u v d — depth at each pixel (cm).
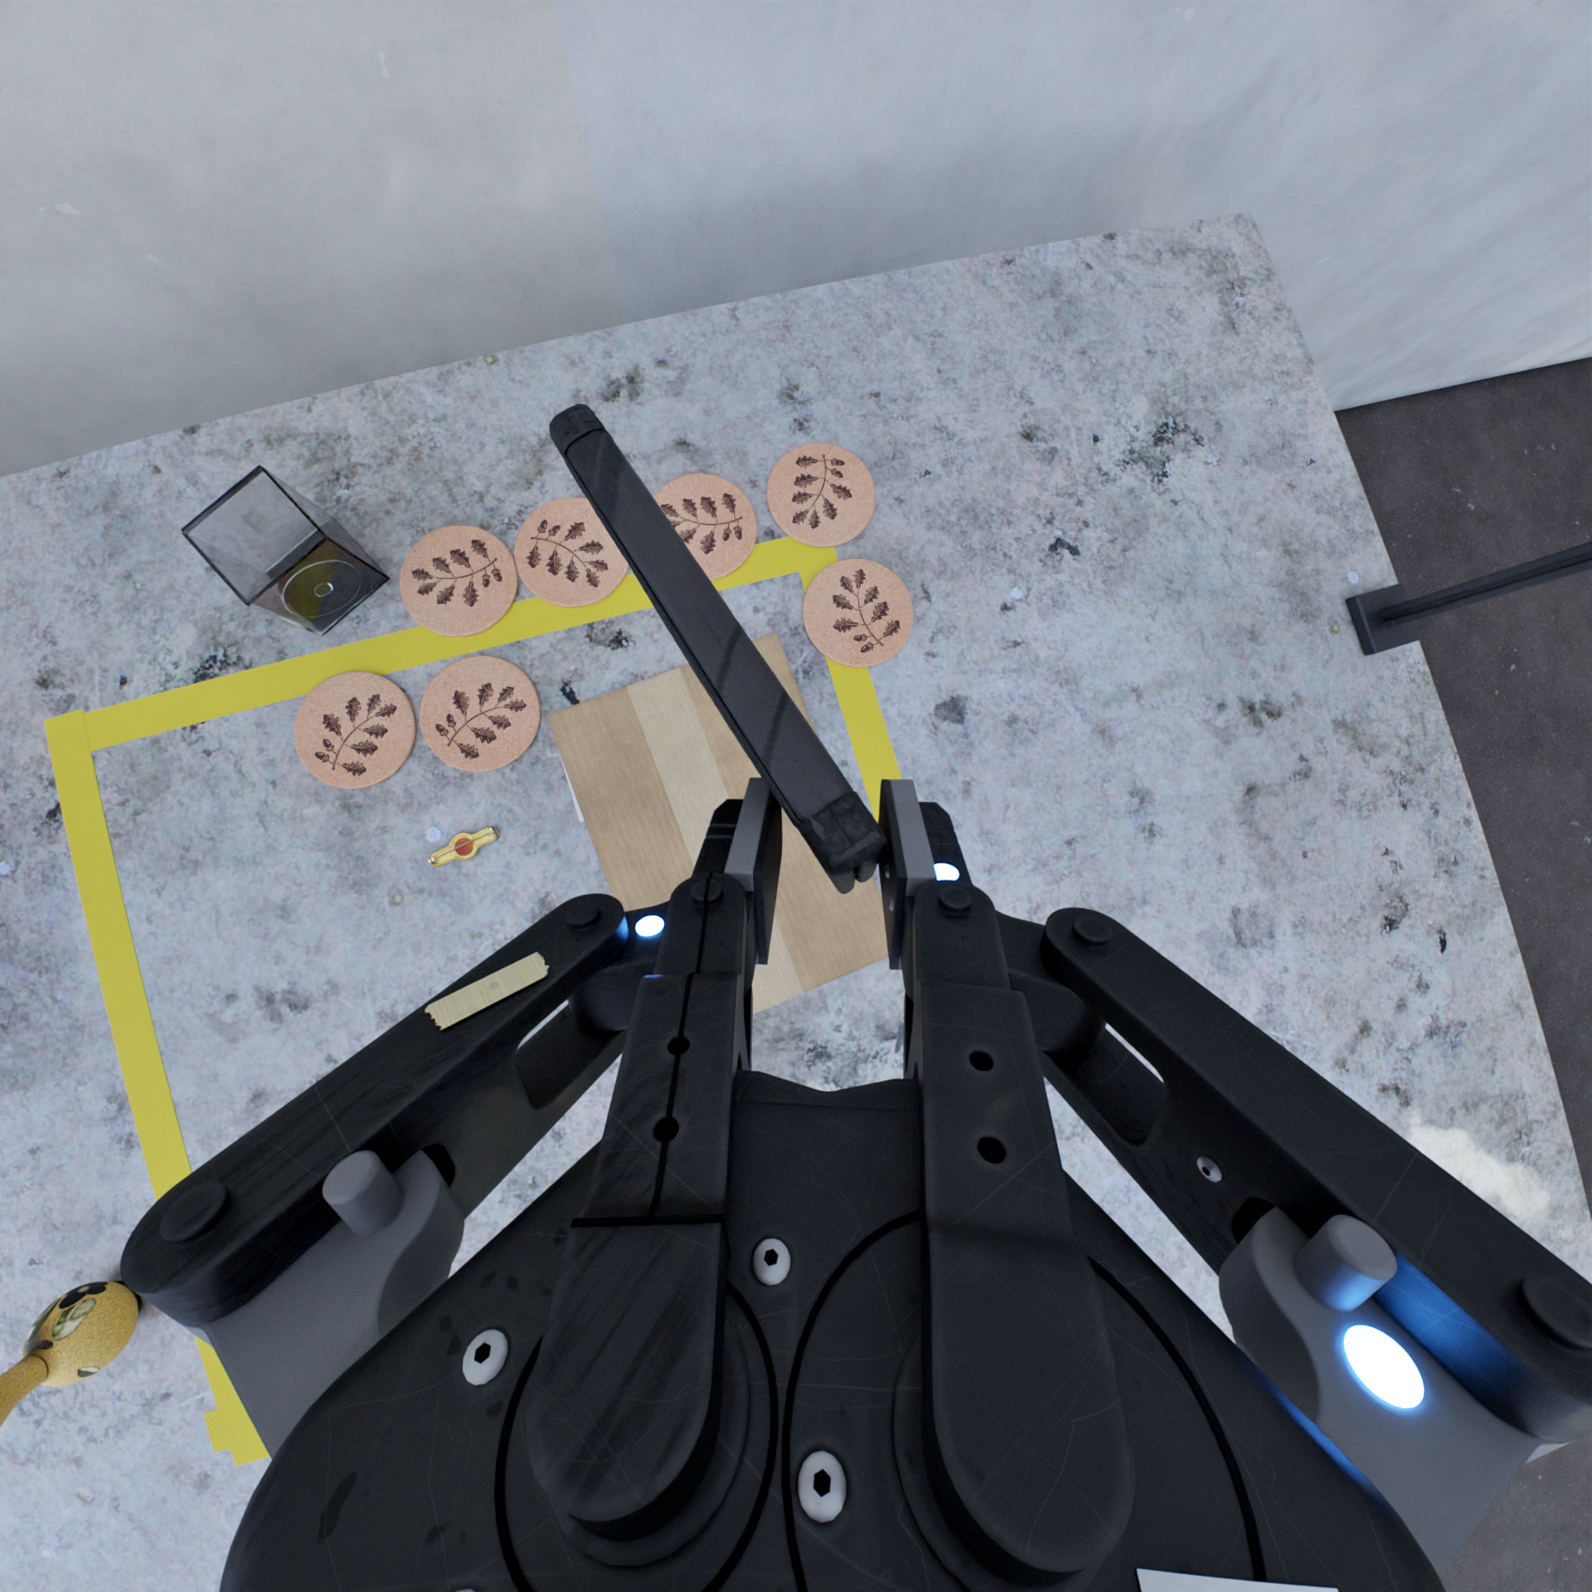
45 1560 39.5
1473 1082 50.5
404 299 56.3
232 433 48.1
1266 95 58.6
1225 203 72.2
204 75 36.5
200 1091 43.6
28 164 37.6
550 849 46.9
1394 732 52.9
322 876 45.6
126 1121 43.0
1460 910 51.8
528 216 52.2
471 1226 44.0
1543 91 64.7
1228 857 50.7
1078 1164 47.5
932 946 7.9
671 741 47.9
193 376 56.9
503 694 47.3
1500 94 64.1
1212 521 53.5
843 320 52.7
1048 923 8.2
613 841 46.9
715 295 66.4
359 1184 5.3
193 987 44.2
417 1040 6.8
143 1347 41.6
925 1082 5.6
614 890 46.6
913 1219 5.0
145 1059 43.4
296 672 46.8
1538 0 53.2
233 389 59.8
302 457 48.4
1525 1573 127.2
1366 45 55.2
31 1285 41.4
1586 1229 50.0
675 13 41.0
